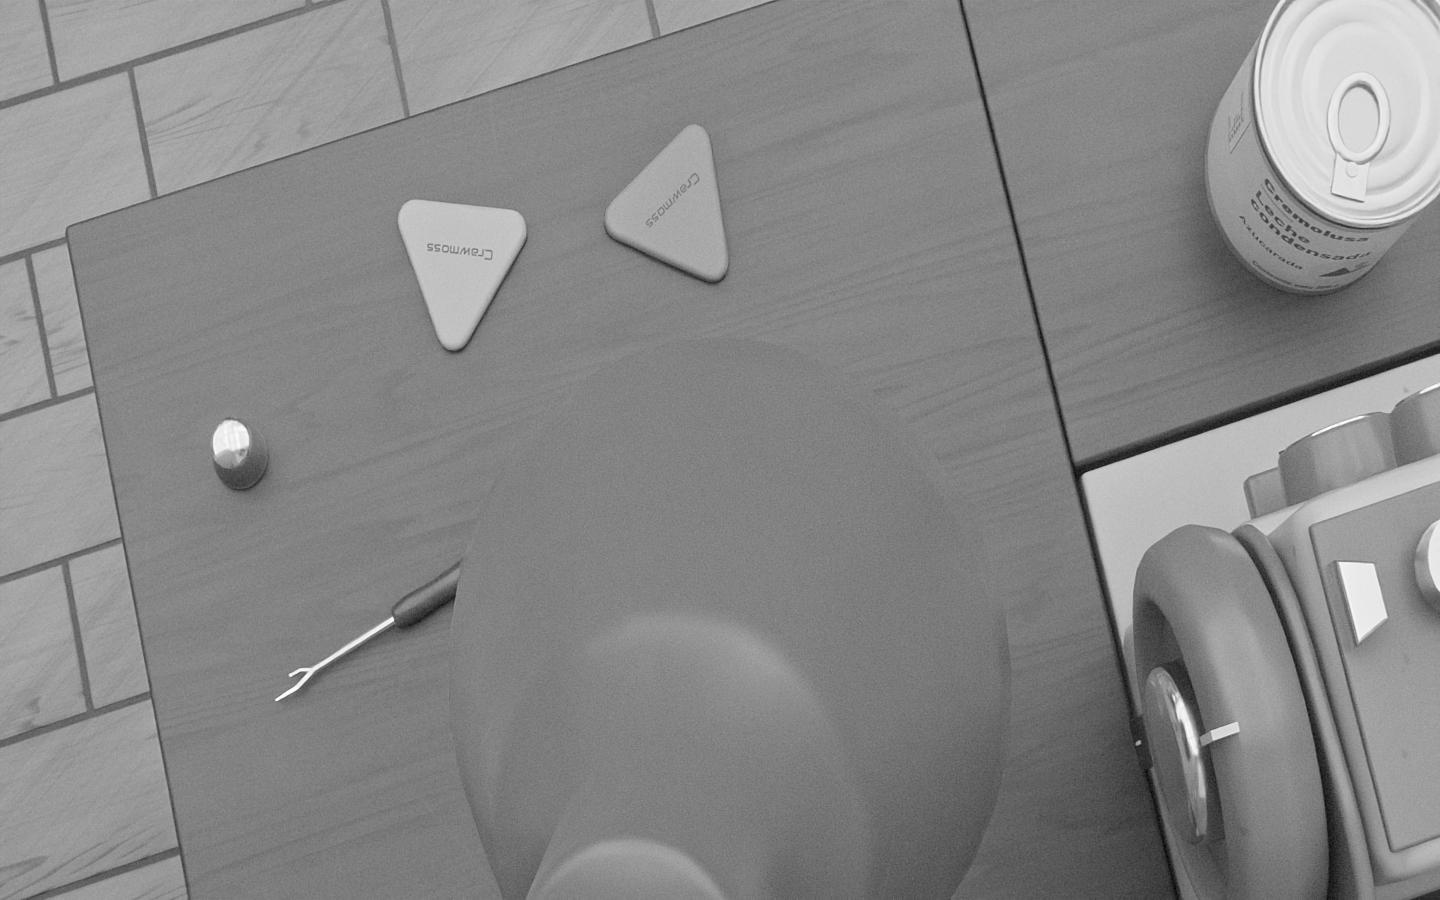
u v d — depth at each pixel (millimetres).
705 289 891
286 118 1683
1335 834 645
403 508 877
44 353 1657
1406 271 898
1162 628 695
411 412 882
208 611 870
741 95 902
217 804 860
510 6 1699
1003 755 598
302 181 894
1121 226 898
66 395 1653
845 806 523
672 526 542
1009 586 878
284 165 895
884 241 896
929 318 892
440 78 1690
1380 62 832
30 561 1635
